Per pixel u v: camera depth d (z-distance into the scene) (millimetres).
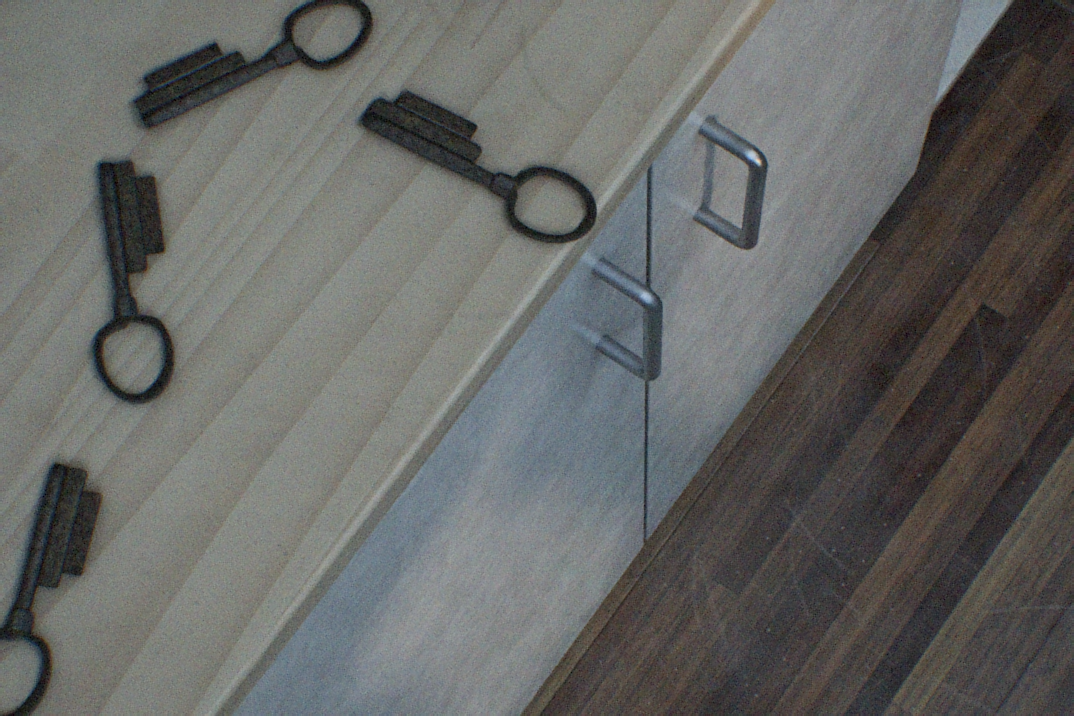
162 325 1104
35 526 1082
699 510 2008
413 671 1416
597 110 1137
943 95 2032
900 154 1881
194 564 1075
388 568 1208
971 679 1961
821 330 2052
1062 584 1983
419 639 1377
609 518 1700
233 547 1077
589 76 1142
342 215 1124
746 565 1993
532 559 1536
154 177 1125
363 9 1149
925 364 2041
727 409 1881
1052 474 2011
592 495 1588
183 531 1080
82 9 1158
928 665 1965
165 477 1088
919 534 1998
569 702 1962
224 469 1088
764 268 1648
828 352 2046
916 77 1730
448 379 1099
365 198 1126
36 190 1131
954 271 2066
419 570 1272
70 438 1094
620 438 1554
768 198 1509
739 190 1415
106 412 1097
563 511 1531
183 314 1111
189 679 1060
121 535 1080
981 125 2105
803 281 1833
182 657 1063
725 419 1903
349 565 1136
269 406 1097
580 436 1436
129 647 1065
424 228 1121
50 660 1059
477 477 1261
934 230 2077
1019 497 2005
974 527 1999
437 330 1106
